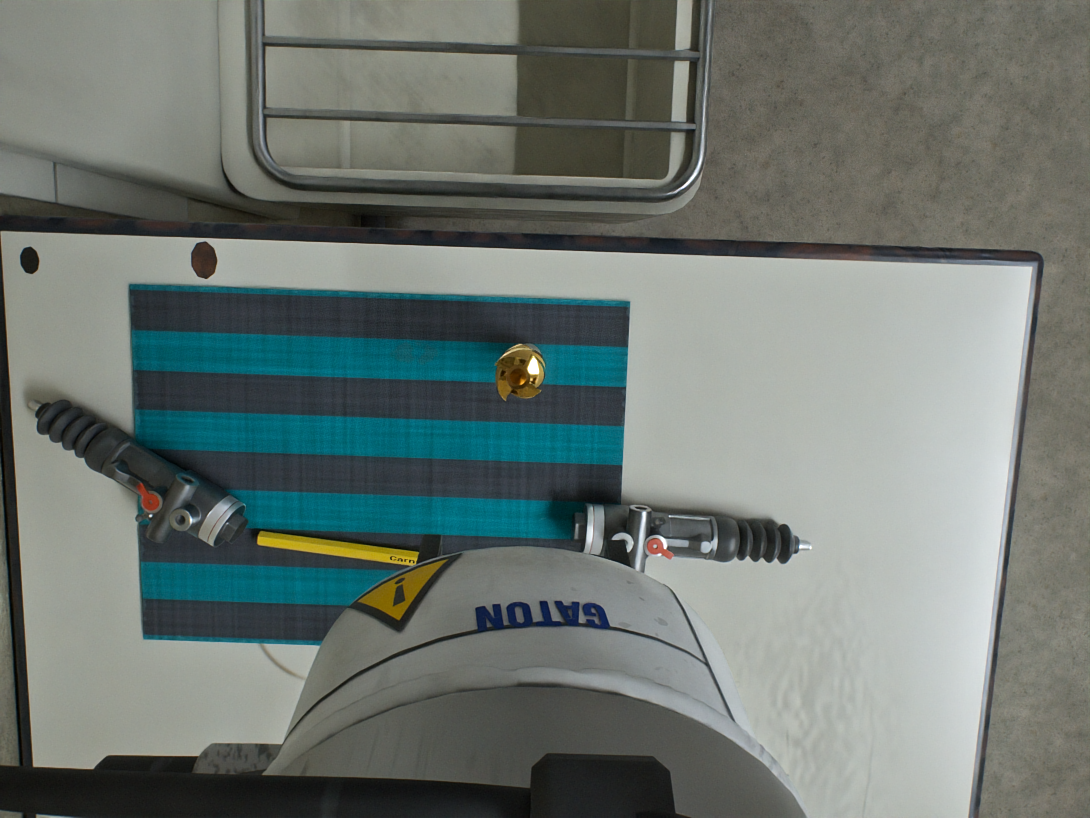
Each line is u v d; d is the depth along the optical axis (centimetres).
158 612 39.3
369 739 8.4
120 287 37.3
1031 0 110.6
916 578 39.1
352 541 38.7
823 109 112.8
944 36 111.3
